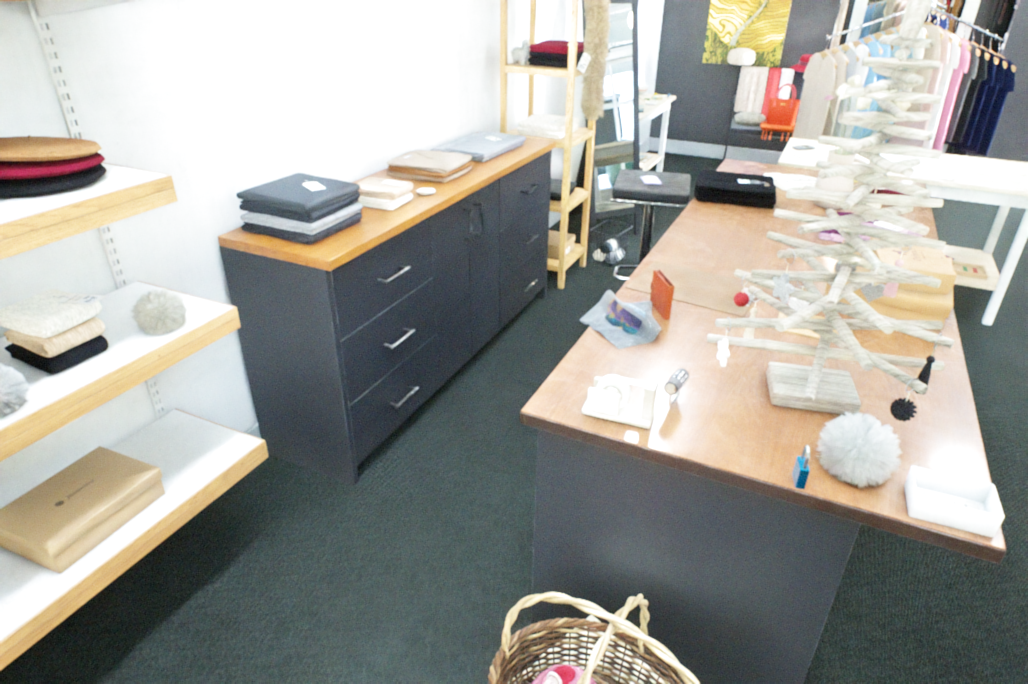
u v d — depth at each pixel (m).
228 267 2.240
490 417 2.865
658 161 6.004
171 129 1.984
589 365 1.523
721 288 1.891
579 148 5.182
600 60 3.408
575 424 1.327
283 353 2.316
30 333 1.494
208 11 2.008
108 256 1.881
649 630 1.524
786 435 1.306
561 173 4.952
